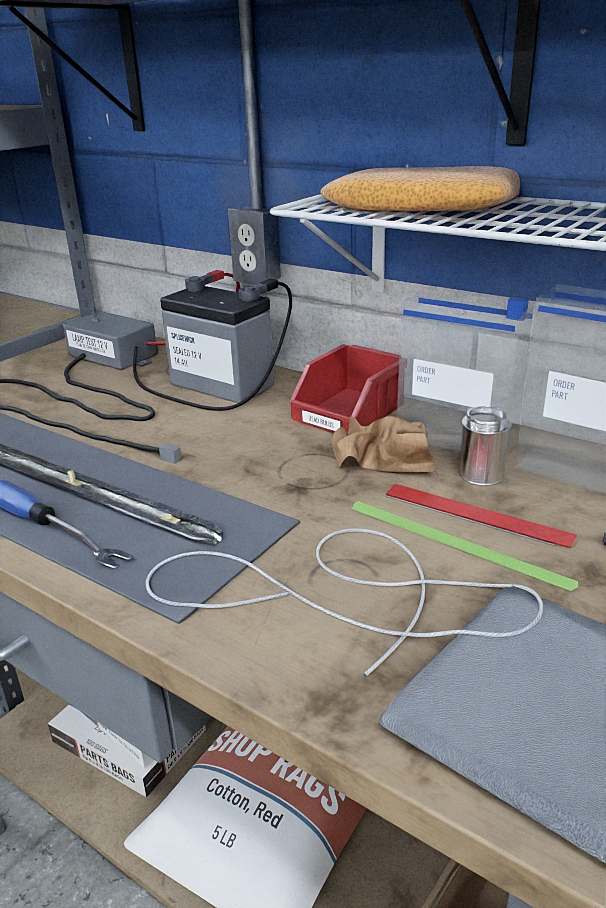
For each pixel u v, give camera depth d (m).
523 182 0.915
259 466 0.947
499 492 0.873
